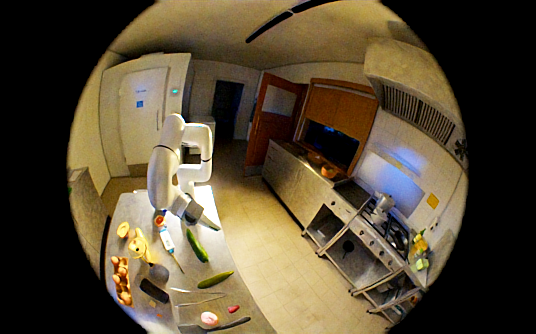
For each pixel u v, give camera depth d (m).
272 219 1.832
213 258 0.433
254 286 0.921
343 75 1.409
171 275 0.280
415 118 0.615
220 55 2.236
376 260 1.015
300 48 1.420
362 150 1.398
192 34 0.966
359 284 0.779
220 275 0.353
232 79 3.268
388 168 1.096
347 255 1.192
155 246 0.350
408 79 0.264
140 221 0.402
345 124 1.568
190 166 0.510
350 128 1.508
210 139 0.445
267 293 0.869
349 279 0.873
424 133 0.575
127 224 0.313
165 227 0.452
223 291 0.314
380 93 0.800
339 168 1.695
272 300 0.799
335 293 0.852
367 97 1.166
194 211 0.300
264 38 1.299
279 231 1.660
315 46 1.200
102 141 0.792
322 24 0.622
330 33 0.738
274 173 2.213
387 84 0.657
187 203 0.305
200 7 0.353
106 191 0.898
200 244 0.470
